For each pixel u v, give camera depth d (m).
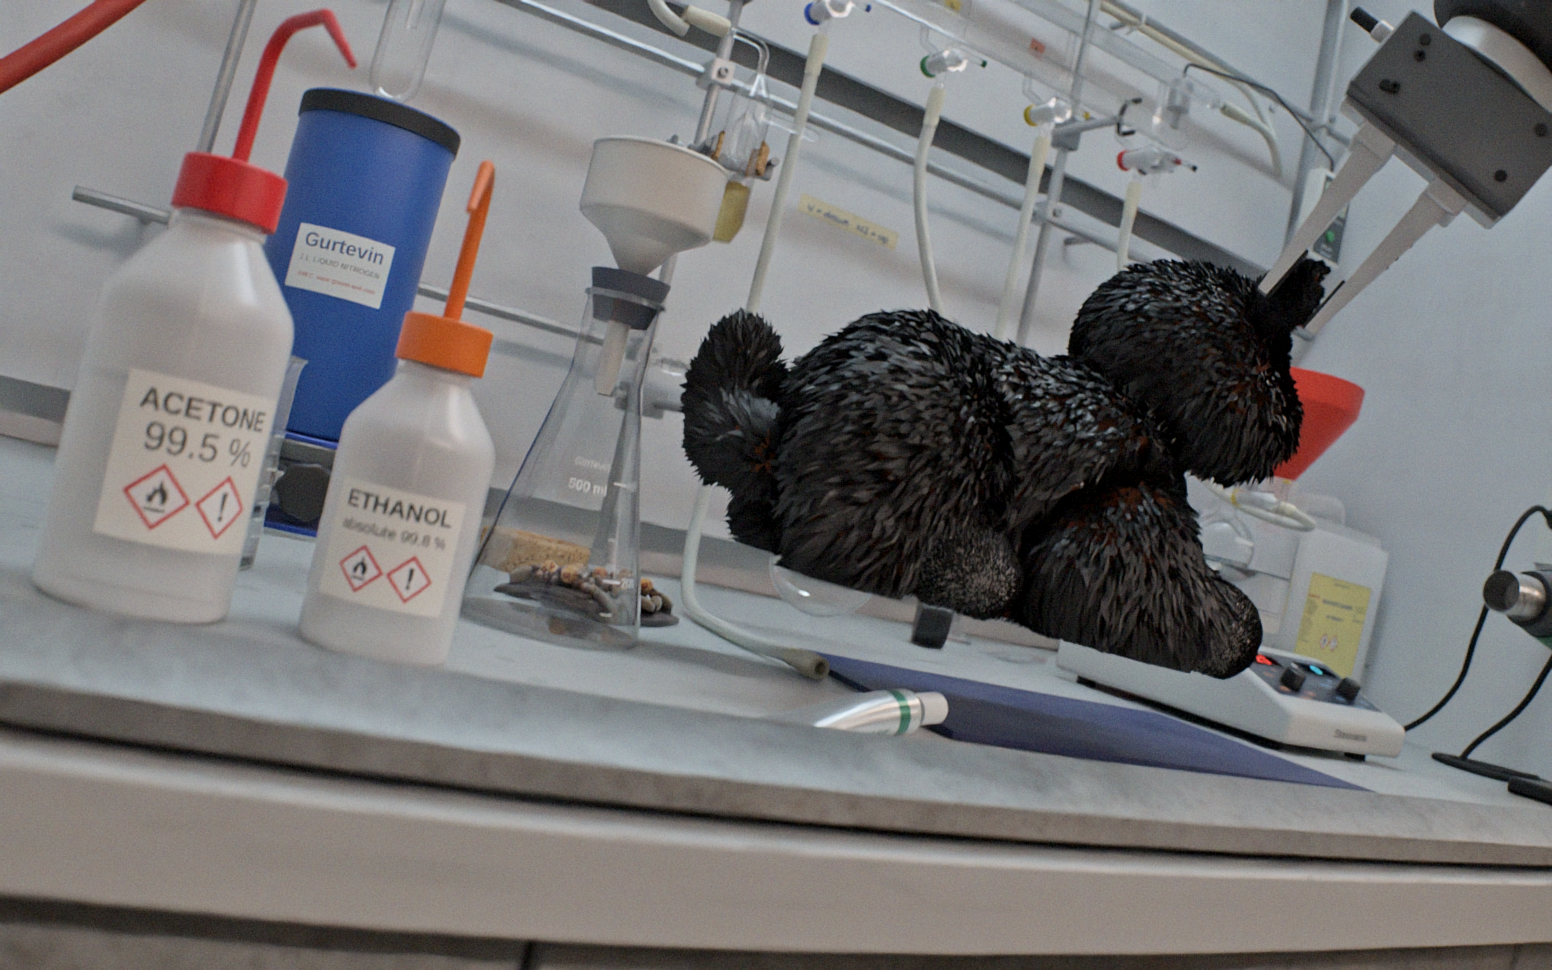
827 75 1.278
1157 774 0.471
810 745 0.386
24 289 0.900
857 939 0.364
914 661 0.970
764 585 1.300
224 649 0.304
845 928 0.362
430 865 0.301
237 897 0.278
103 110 0.914
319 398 0.823
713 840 0.340
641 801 0.338
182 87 0.941
